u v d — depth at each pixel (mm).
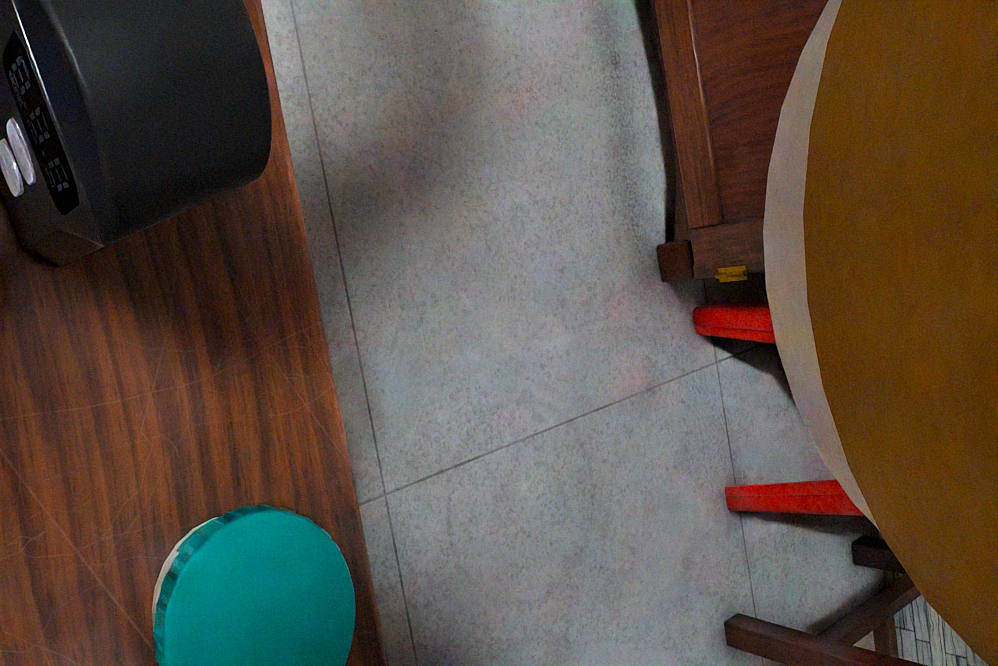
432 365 1234
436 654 1230
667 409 1457
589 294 1378
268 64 342
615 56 1412
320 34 1158
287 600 302
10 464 293
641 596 1421
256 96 200
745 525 1545
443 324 1244
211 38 192
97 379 308
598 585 1377
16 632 293
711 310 1462
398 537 1203
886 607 1454
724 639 1514
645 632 1424
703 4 1266
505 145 1302
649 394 1437
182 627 284
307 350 347
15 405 295
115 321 312
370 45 1194
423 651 1219
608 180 1401
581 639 1358
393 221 1207
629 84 1426
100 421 308
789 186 57
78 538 304
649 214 1444
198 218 327
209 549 289
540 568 1322
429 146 1237
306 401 347
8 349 294
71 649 302
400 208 1212
